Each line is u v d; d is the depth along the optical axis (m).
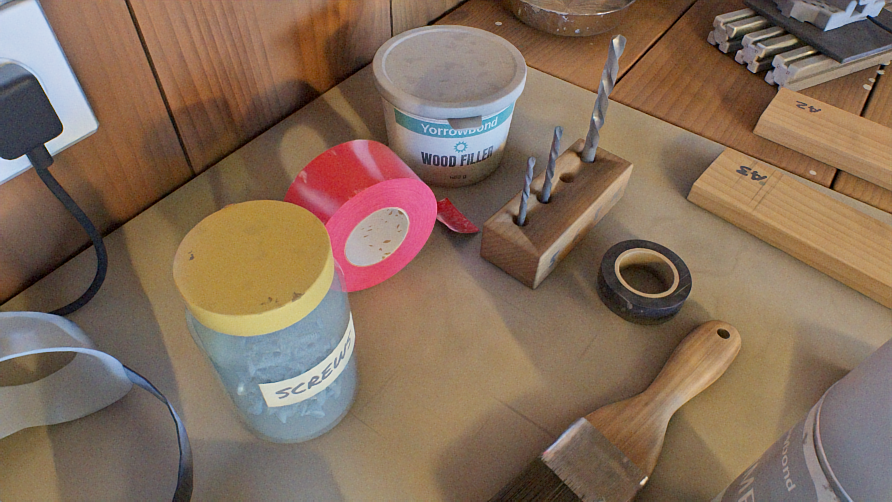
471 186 0.493
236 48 0.473
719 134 0.549
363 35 0.592
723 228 0.469
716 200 0.470
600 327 0.404
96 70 0.388
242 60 0.483
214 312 0.252
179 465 0.306
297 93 0.554
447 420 0.357
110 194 0.440
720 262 0.446
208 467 0.335
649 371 0.383
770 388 0.377
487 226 0.416
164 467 0.334
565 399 0.368
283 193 0.482
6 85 0.292
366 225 0.426
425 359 0.384
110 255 0.435
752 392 0.375
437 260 0.440
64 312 0.395
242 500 0.323
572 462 0.325
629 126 0.553
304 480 0.331
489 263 0.439
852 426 0.181
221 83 0.477
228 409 0.358
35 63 0.319
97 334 0.390
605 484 0.318
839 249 0.432
